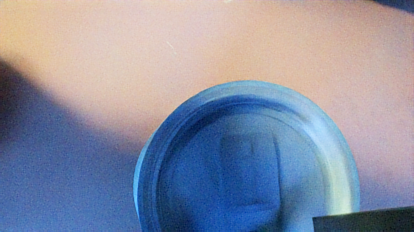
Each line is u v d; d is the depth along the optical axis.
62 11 0.178
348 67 0.198
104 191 0.173
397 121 0.199
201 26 0.188
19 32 0.174
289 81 0.192
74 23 0.178
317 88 0.194
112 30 0.181
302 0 0.197
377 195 0.193
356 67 0.198
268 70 0.191
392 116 0.199
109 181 0.174
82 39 0.178
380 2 0.204
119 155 0.175
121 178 0.175
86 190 0.172
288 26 0.195
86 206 0.171
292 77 0.192
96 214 0.171
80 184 0.172
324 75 0.195
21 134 0.170
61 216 0.169
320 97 0.193
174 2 0.187
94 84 0.177
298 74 0.193
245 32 0.191
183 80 0.184
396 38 0.203
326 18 0.198
